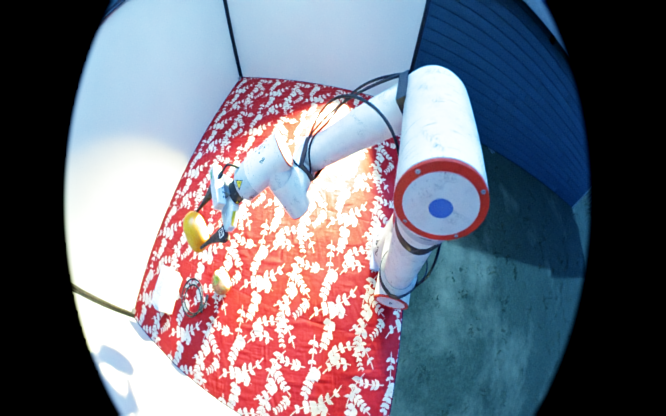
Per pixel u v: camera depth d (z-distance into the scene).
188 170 0.913
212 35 0.872
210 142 1.001
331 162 0.479
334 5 0.844
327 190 0.880
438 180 0.162
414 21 0.786
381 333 0.630
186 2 0.593
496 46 1.347
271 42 1.069
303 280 0.710
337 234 0.793
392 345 0.609
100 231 0.380
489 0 1.063
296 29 0.985
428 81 0.212
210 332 0.593
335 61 1.094
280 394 0.527
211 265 0.708
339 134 0.413
